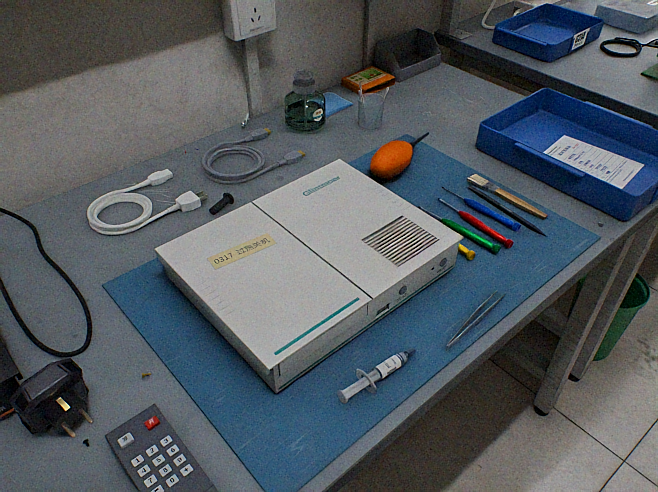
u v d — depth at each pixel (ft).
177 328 2.248
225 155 3.202
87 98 2.837
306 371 2.074
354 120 3.502
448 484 4.298
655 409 4.793
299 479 1.793
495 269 2.504
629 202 2.689
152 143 3.211
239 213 2.506
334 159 3.176
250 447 1.873
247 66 3.326
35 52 2.577
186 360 2.133
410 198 2.891
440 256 2.343
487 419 4.706
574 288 5.831
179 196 2.833
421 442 4.549
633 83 3.653
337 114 3.557
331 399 2.008
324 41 3.684
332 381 2.064
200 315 2.299
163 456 1.791
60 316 2.308
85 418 1.866
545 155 2.917
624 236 2.726
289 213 2.507
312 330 2.008
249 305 2.098
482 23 4.354
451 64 4.442
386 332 2.235
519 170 3.098
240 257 2.291
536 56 3.914
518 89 5.744
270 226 2.439
